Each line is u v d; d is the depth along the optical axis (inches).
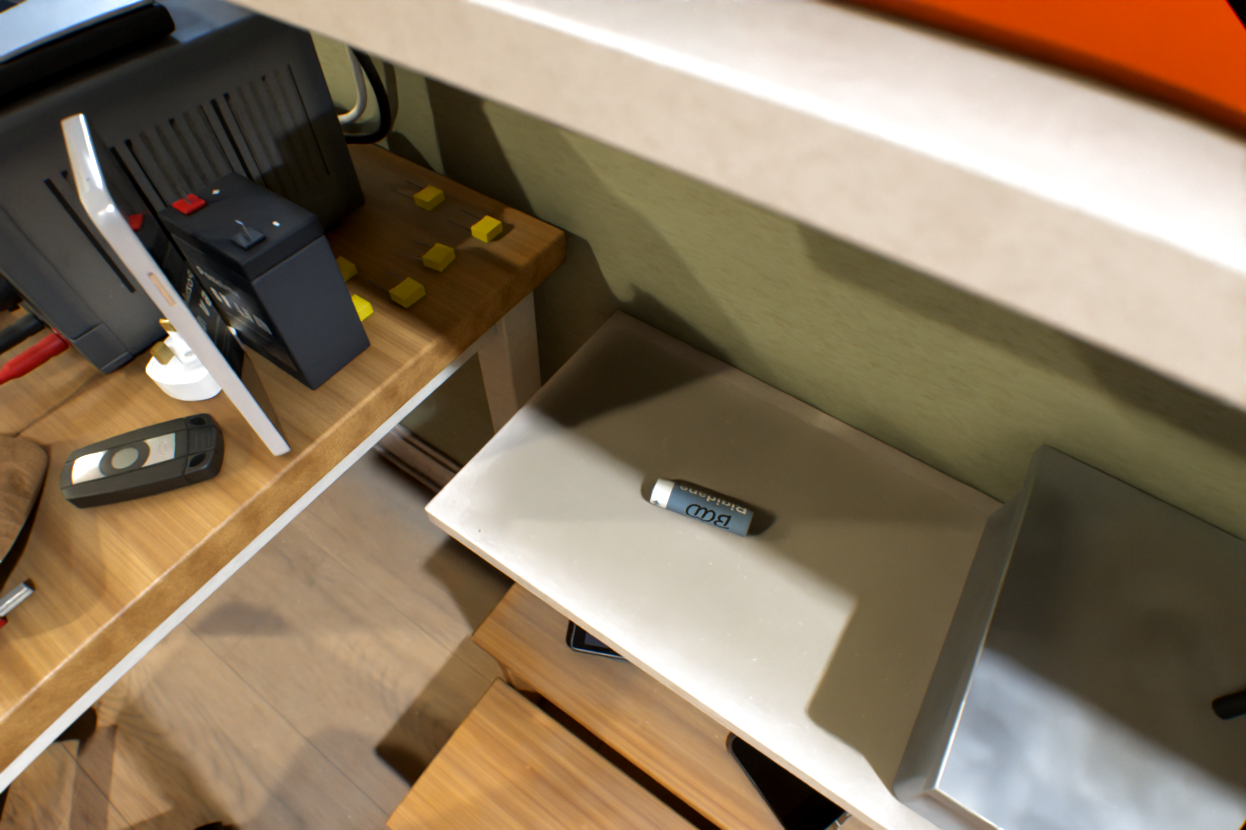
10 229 11.19
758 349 17.76
